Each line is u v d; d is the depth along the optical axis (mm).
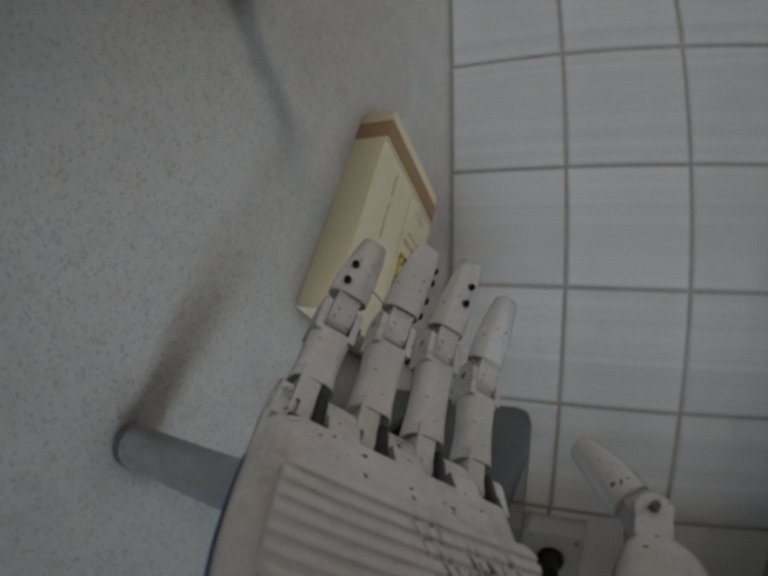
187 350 206
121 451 163
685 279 470
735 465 449
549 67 519
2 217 125
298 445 93
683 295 472
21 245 132
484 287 573
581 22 497
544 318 542
